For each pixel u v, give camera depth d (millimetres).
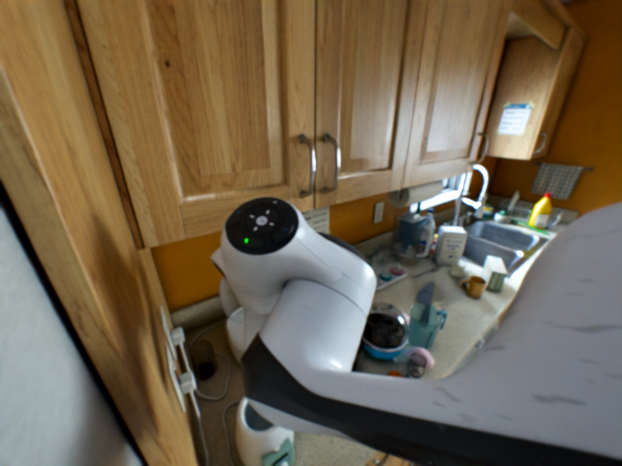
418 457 115
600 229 103
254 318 356
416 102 704
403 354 752
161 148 381
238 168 465
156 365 304
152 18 330
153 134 369
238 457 512
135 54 327
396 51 601
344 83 547
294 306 214
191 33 356
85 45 298
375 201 1252
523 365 96
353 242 1254
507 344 105
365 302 232
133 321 243
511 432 90
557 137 1717
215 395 638
